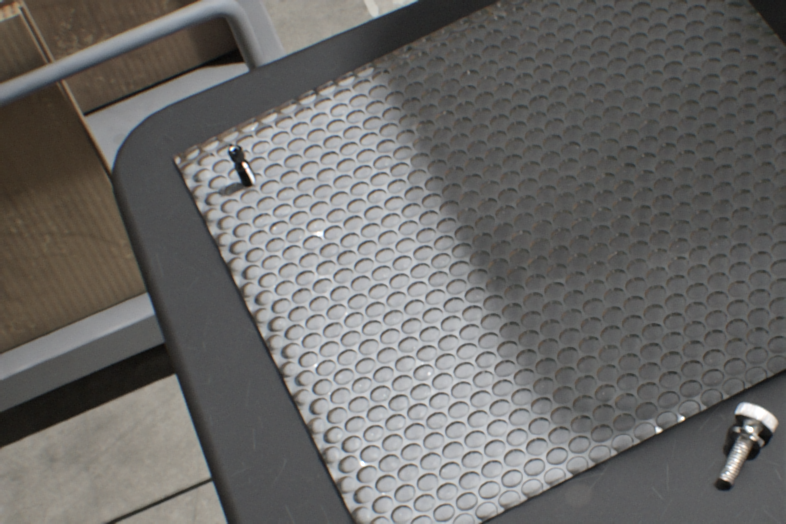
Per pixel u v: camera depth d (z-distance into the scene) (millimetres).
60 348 1913
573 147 1138
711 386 1027
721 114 1131
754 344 1036
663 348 1046
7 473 1958
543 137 1147
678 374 1035
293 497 1037
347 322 1097
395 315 1093
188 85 2086
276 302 1115
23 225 1831
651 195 1107
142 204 1178
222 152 1190
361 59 1212
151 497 1908
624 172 1120
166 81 2096
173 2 2031
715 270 1069
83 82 2058
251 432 1066
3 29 1689
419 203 1136
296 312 1108
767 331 1039
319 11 2249
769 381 1021
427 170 1150
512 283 1090
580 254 1093
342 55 1217
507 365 1059
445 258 1110
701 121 1131
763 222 1081
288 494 1039
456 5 1223
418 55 1205
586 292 1077
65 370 1927
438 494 1021
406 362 1073
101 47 1716
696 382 1030
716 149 1117
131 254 1895
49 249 1859
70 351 1913
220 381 1090
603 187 1117
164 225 1165
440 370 1066
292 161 1174
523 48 1191
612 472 1008
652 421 1021
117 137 2062
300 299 1113
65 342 1916
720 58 1156
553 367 1053
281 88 1211
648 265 1079
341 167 1164
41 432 1979
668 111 1140
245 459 1057
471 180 1139
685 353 1041
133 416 1968
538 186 1127
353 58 1214
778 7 1170
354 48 1219
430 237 1120
